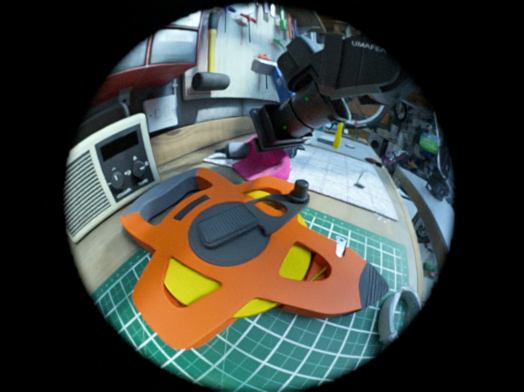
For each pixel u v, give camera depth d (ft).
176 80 0.826
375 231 0.489
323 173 0.899
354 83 0.219
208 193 0.538
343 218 0.567
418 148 5.210
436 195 0.767
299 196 0.464
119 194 0.511
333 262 0.302
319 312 0.208
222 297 0.237
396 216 0.537
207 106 1.274
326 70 0.248
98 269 0.245
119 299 0.200
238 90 1.363
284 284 0.266
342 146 1.742
